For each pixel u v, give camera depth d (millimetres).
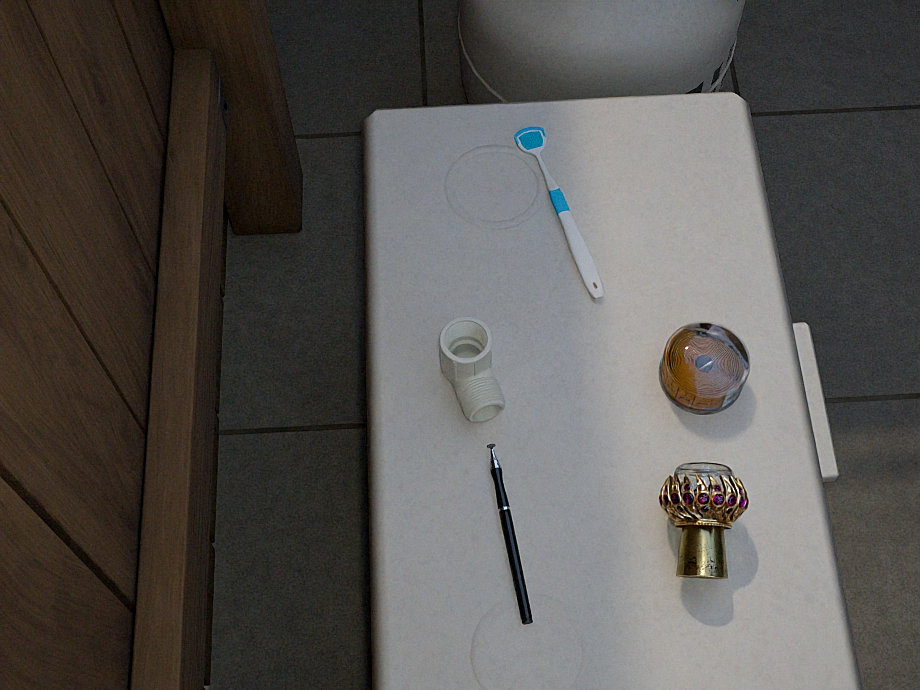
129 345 977
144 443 1005
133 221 1012
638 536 914
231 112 1274
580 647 878
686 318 996
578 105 1095
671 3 1225
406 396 968
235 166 1359
